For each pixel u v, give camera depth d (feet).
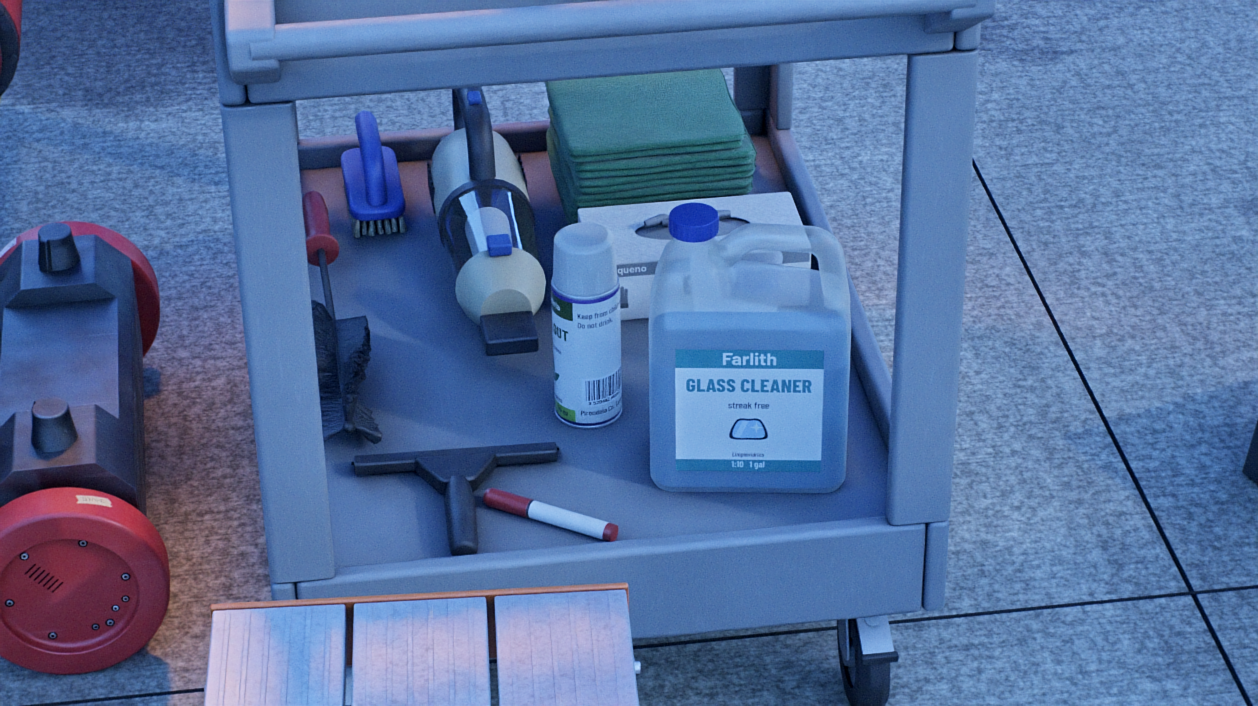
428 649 6.498
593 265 8.523
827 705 8.857
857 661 8.605
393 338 9.312
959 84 7.419
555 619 6.594
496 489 8.464
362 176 10.013
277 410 7.686
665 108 9.826
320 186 10.206
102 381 9.353
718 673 9.001
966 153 7.540
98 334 9.606
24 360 9.472
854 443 8.748
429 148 10.350
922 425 8.017
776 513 8.437
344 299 9.529
